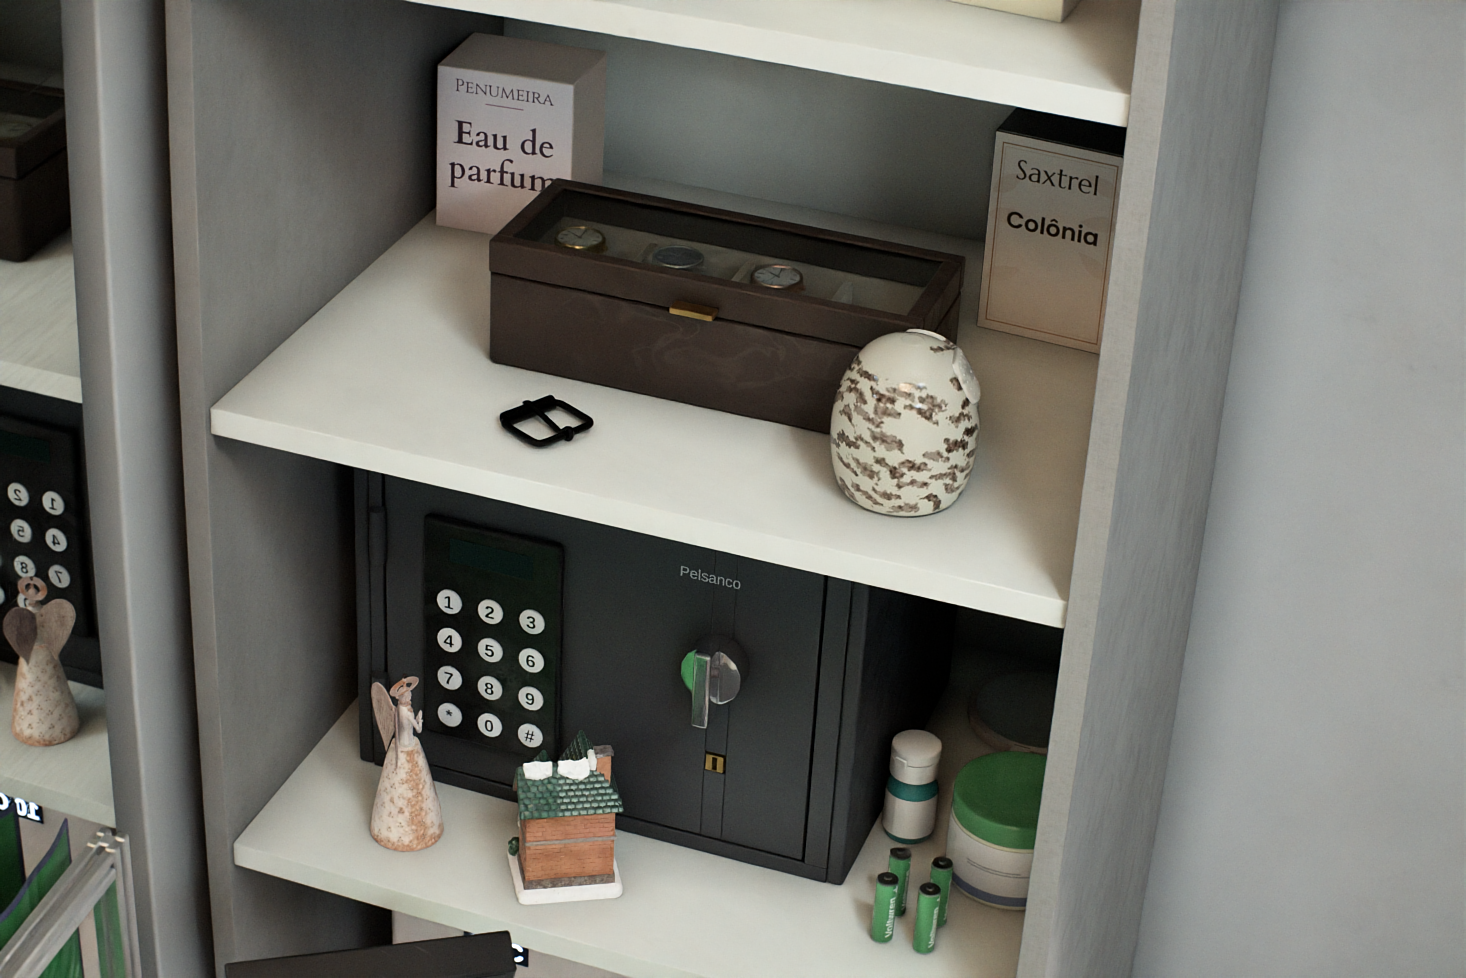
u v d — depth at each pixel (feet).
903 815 6.118
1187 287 5.285
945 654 6.614
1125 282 4.674
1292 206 6.198
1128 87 4.568
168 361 5.549
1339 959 7.084
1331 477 6.472
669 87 6.487
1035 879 5.305
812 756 5.907
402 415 5.510
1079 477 5.433
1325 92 6.047
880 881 5.781
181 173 5.238
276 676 6.085
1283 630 6.703
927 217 6.413
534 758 5.874
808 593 5.694
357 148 5.917
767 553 5.198
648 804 6.093
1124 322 4.708
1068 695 5.089
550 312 5.618
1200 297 5.526
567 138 6.111
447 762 6.238
